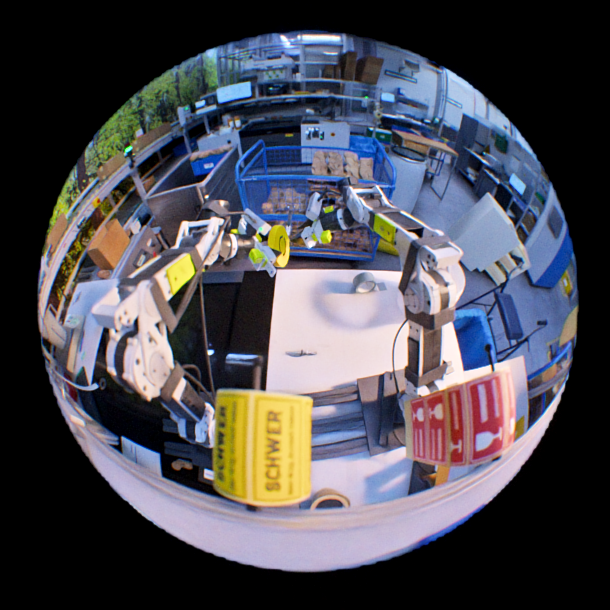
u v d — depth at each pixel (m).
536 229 1.688
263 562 0.056
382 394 0.526
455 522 0.059
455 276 0.596
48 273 0.504
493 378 0.155
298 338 0.669
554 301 1.880
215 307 0.743
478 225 1.662
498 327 1.723
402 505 0.105
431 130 4.633
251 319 0.704
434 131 4.631
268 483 0.123
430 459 0.193
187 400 0.275
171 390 0.240
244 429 0.146
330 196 1.423
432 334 0.342
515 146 1.684
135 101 0.904
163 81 1.115
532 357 1.465
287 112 2.576
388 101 3.981
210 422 0.337
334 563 0.058
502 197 2.251
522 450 0.087
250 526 0.091
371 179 1.482
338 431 0.518
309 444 0.170
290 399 0.170
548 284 1.883
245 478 0.123
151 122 1.672
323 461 0.472
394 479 0.424
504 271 1.932
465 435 0.149
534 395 0.438
